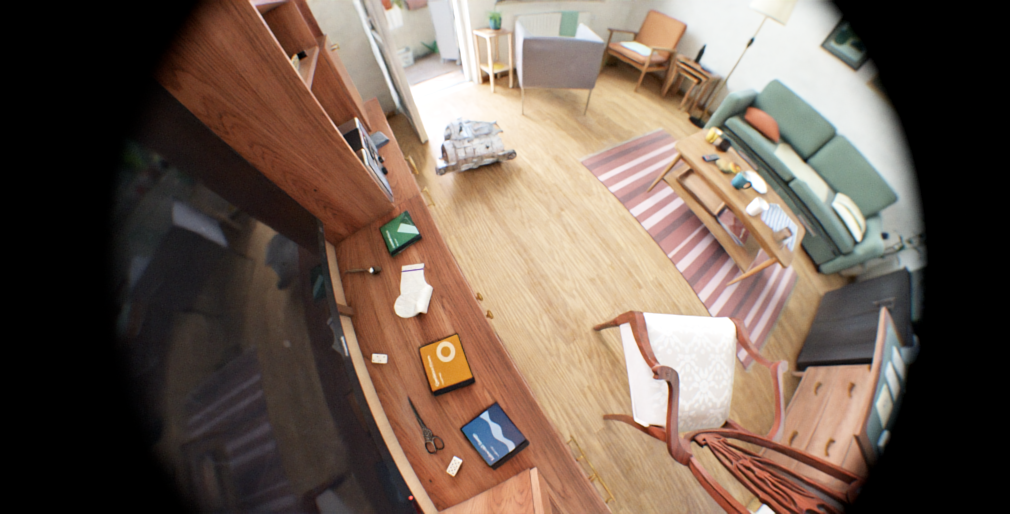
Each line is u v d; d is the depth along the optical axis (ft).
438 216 4.825
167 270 0.363
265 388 0.588
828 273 3.686
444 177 5.282
